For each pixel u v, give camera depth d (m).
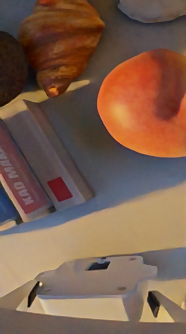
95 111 0.223
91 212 0.237
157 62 0.138
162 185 0.220
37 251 0.256
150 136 0.150
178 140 0.148
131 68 0.144
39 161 0.211
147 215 0.226
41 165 0.211
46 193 0.214
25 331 0.094
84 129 0.228
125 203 0.229
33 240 0.255
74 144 0.232
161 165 0.218
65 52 0.191
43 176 0.212
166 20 0.189
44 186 0.213
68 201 0.210
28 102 0.213
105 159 0.227
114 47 0.211
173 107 0.144
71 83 0.224
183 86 0.139
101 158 0.228
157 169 0.219
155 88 0.138
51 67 0.199
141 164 0.221
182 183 0.216
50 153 0.208
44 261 0.256
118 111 0.151
